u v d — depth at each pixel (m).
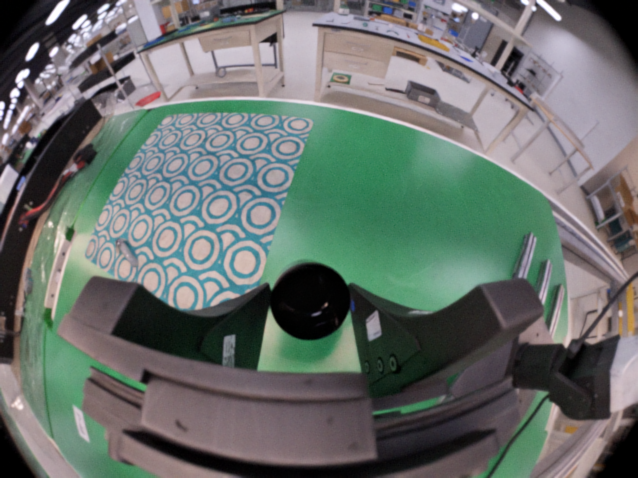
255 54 1.001
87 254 0.214
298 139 0.300
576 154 1.696
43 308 0.161
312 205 0.257
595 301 0.918
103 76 0.907
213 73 1.529
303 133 0.305
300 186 0.267
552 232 0.270
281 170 0.275
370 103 1.618
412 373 0.051
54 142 0.222
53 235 0.220
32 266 0.184
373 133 0.315
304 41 2.369
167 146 0.296
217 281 0.216
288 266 0.140
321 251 0.235
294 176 0.273
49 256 0.202
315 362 0.191
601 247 0.297
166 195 0.257
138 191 0.259
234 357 0.071
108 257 0.216
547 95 0.837
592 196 1.472
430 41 0.736
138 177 0.270
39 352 0.120
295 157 0.285
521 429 0.117
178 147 0.294
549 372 0.092
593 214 1.551
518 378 0.133
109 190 0.262
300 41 2.367
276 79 1.444
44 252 0.203
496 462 0.108
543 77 1.793
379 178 0.278
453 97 1.915
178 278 0.214
